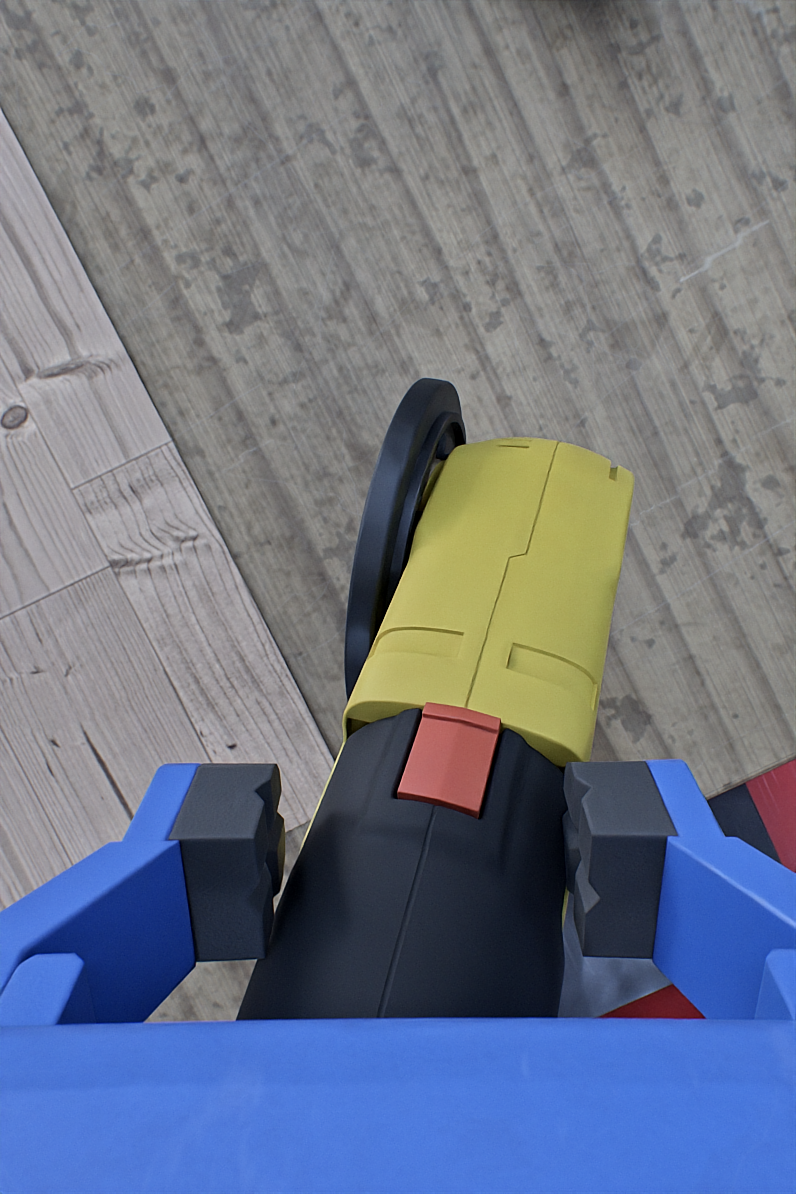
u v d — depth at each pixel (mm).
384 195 270
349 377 272
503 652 124
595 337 272
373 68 268
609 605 139
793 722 279
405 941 96
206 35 267
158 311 271
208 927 100
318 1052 61
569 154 269
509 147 269
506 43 267
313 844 112
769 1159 54
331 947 98
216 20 267
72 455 272
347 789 115
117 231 270
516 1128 55
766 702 278
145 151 269
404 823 104
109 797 278
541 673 123
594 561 142
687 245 271
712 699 278
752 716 278
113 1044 62
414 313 271
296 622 276
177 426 273
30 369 271
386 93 268
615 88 268
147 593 274
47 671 276
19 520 273
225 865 97
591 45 268
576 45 268
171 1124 56
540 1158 53
